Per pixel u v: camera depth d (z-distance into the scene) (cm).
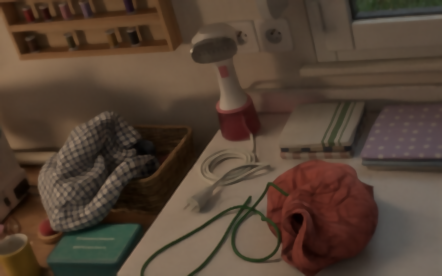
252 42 188.3
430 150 159.0
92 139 191.3
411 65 173.2
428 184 155.8
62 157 190.1
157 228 166.8
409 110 174.2
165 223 167.6
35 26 205.7
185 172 201.6
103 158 191.6
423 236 143.2
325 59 184.2
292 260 144.7
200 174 178.1
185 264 154.1
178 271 152.8
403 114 173.4
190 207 168.5
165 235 164.0
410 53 174.9
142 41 200.6
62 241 184.9
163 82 206.8
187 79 203.2
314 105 184.5
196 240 159.8
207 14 189.9
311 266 139.9
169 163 193.4
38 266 185.2
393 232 146.3
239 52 191.3
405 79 179.0
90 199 187.8
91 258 176.2
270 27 184.0
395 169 162.9
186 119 210.9
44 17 204.9
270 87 194.6
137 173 187.8
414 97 178.1
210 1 187.5
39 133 236.3
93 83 216.6
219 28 176.8
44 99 227.4
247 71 194.6
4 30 218.5
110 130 196.3
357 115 176.1
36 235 201.0
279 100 193.0
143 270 155.1
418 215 148.6
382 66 176.2
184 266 153.7
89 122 198.7
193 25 193.2
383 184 159.6
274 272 145.4
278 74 191.6
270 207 152.6
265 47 187.6
